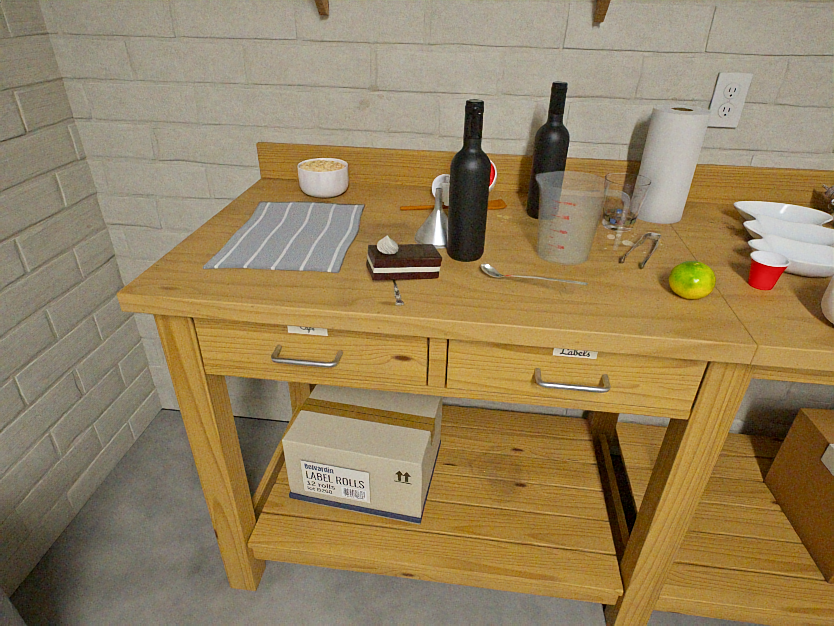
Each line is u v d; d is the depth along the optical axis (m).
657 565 1.117
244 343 0.956
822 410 1.315
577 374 0.899
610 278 0.956
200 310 0.878
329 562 1.301
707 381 0.872
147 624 1.289
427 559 1.241
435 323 0.833
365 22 1.215
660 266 1.001
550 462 1.502
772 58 1.155
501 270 0.976
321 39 1.244
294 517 1.333
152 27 1.278
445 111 1.292
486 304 0.871
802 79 1.164
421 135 1.332
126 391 1.729
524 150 1.315
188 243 1.055
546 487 1.426
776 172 1.248
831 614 1.147
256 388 1.833
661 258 1.031
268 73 1.298
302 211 1.201
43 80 1.312
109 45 1.312
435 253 0.934
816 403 1.581
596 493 1.412
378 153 1.344
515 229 1.143
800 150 1.237
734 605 1.161
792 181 1.254
